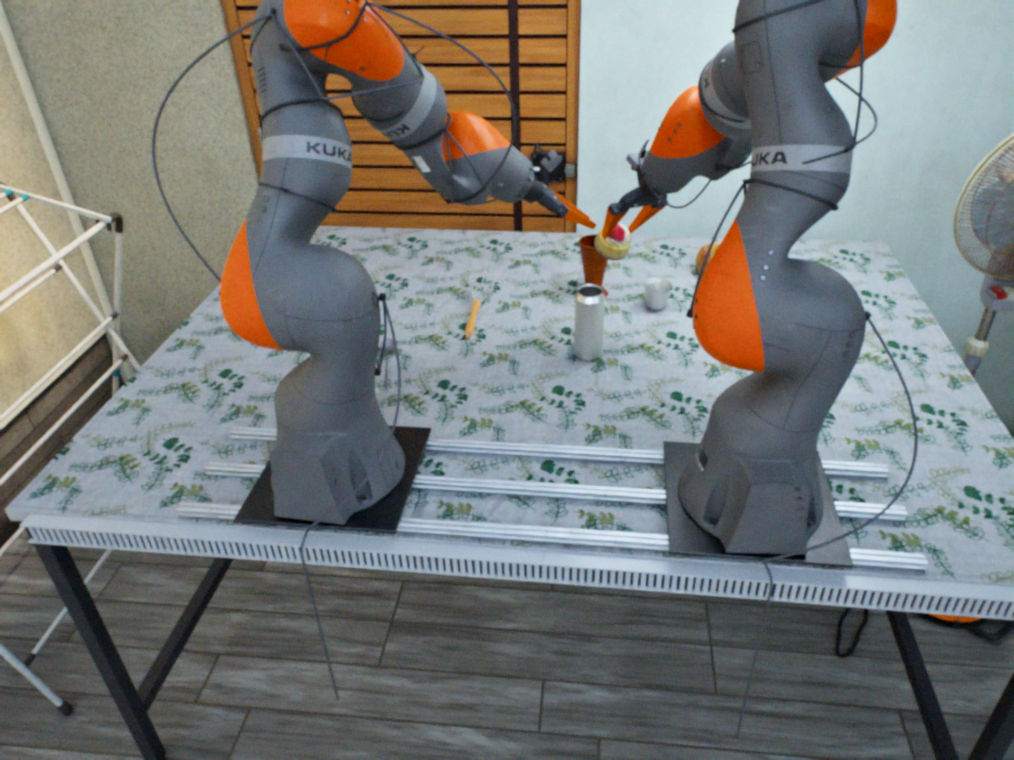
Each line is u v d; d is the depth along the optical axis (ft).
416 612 7.425
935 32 7.106
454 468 4.838
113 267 9.450
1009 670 6.778
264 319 3.831
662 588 4.195
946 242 8.176
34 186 8.395
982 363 8.915
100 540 4.519
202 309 6.629
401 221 8.786
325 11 3.706
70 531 4.506
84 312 9.281
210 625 7.356
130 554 8.136
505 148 4.905
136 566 7.994
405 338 6.157
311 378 4.103
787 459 3.933
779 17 3.333
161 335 9.941
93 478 4.837
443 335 6.183
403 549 4.295
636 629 7.207
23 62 8.167
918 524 4.356
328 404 4.121
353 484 4.409
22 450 8.503
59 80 8.231
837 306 3.516
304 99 3.854
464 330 6.241
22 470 8.516
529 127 8.043
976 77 7.276
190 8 7.684
